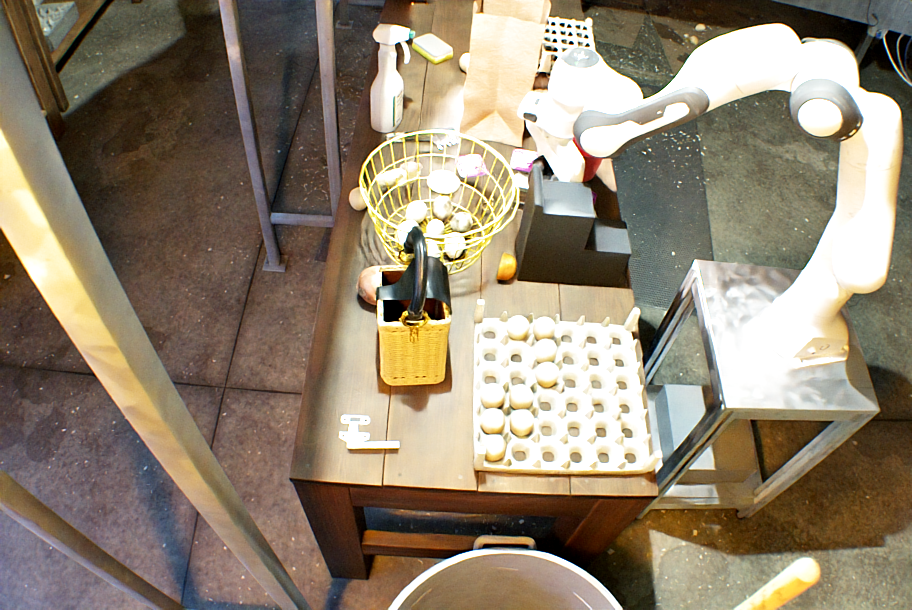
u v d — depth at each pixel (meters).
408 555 1.518
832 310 1.275
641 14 3.594
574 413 1.210
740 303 1.477
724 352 1.393
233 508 0.706
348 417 1.182
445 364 1.269
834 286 1.232
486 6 1.600
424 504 1.206
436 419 1.202
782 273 1.546
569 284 1.410
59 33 2.601
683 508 1.825
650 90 3.141
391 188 1.440
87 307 0.373
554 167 1.381
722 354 1.389
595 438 1.170
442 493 1.156
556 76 1.201
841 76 0.931
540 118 1.296
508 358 1.236
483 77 1.496
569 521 1.391
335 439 1.159
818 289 1.252
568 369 1.263
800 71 0.981
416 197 1.514
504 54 1.452
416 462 1.150
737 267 1.540
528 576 1.342
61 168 0.319
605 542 1.398
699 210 2.681
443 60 1.829
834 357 1.403
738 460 1.768
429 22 1.959
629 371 1.273
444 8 2.017
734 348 1.402
